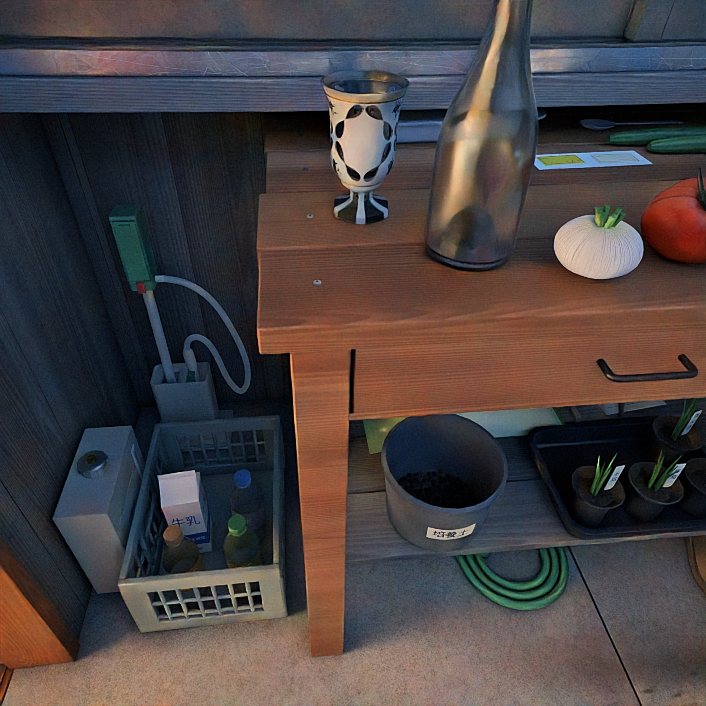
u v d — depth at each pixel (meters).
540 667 0.993
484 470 0.966
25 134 0.915
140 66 0.674
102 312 1.217
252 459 1.289
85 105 0.687
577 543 0.956
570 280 0.524
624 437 1.121
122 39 0.686
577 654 1.012
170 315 1.281
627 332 0.505
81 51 0.658
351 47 0.684
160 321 1.167
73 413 1.037
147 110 0.698
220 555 1.136
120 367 1.316
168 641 1.015
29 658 0.958
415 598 1.083
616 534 0.938
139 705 0.937
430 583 1.107
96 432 1.049
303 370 0.532
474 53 0.705
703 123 0.889
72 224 1.082
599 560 1.153
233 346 1.362
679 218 0.517
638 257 0.484
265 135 0.820
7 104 0.678
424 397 0.579
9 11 0.654
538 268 0.540
